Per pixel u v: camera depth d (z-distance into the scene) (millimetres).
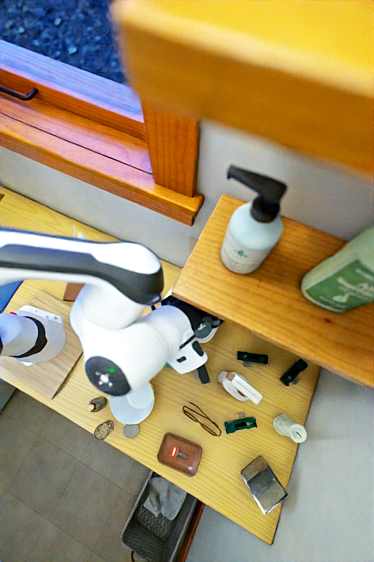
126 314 350
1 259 247
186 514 1298
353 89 73
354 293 316
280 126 91
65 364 822
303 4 82
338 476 566
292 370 809
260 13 81
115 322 356
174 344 402
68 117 575
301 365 798
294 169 357
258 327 384
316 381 808
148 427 771
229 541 921
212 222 446
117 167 526
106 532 1406
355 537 469
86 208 863
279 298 398
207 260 422
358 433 564
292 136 93
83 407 792
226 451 747
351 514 497
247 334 860
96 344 332
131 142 548
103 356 312
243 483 721
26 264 259
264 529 688
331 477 584
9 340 604
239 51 78
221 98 92
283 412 779
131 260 322
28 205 1048
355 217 382
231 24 80
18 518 1434
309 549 558
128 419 676
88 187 712
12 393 1646
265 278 410
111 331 362
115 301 330
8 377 825
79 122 570
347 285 309
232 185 442
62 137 555
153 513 1423
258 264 380
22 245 264
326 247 427
